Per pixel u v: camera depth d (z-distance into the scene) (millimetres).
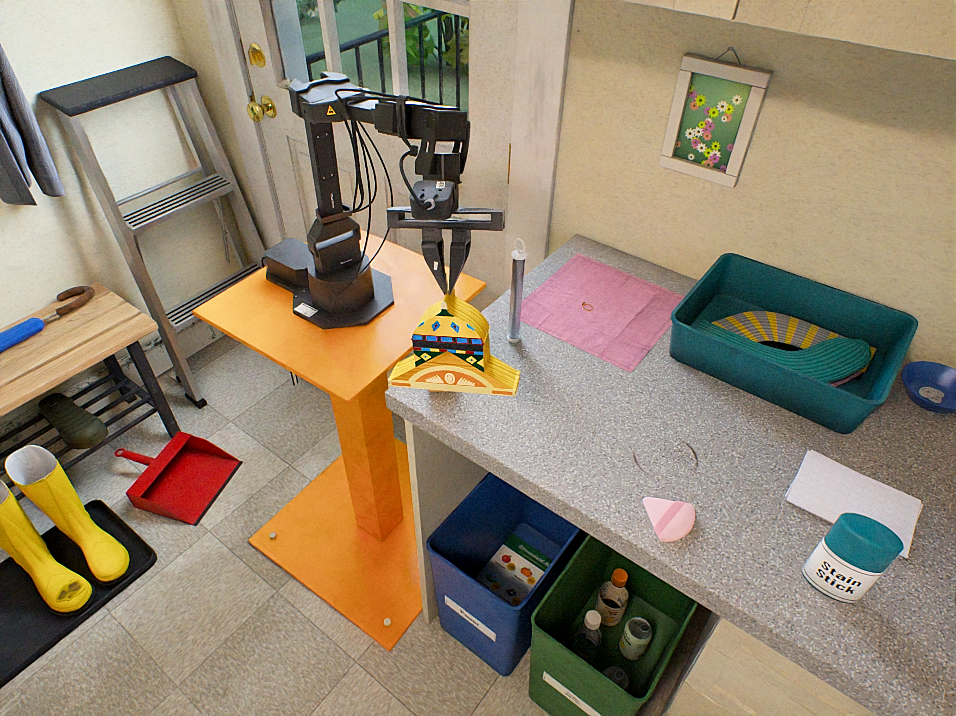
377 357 1204
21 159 1642
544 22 1187
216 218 2310
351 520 1917
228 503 1975
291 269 1324
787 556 850
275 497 1991
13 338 1787
